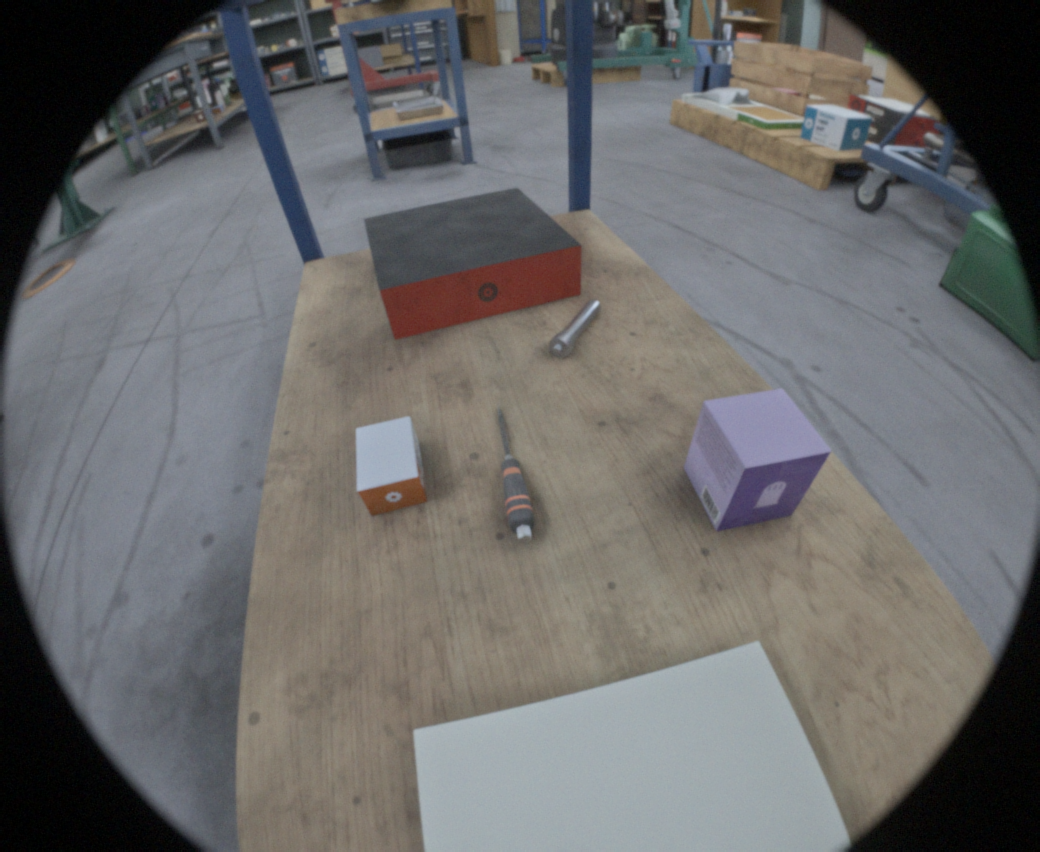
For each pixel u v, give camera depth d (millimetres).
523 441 530
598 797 266
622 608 387
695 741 284
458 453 524
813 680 331
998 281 907
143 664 557
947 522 623
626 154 1973
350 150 2434
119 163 3711
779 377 874
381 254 715
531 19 5489
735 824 247
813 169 1581
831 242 1279
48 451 877
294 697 350
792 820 243
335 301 793
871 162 1343
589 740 291
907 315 1002
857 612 364
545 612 390
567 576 411
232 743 491
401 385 617
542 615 388
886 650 339
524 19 5471
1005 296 898
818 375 871
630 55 3976
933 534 613
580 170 942
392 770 311
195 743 488
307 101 4371
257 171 2354
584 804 264
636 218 1447
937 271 1150
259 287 1306
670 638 367
